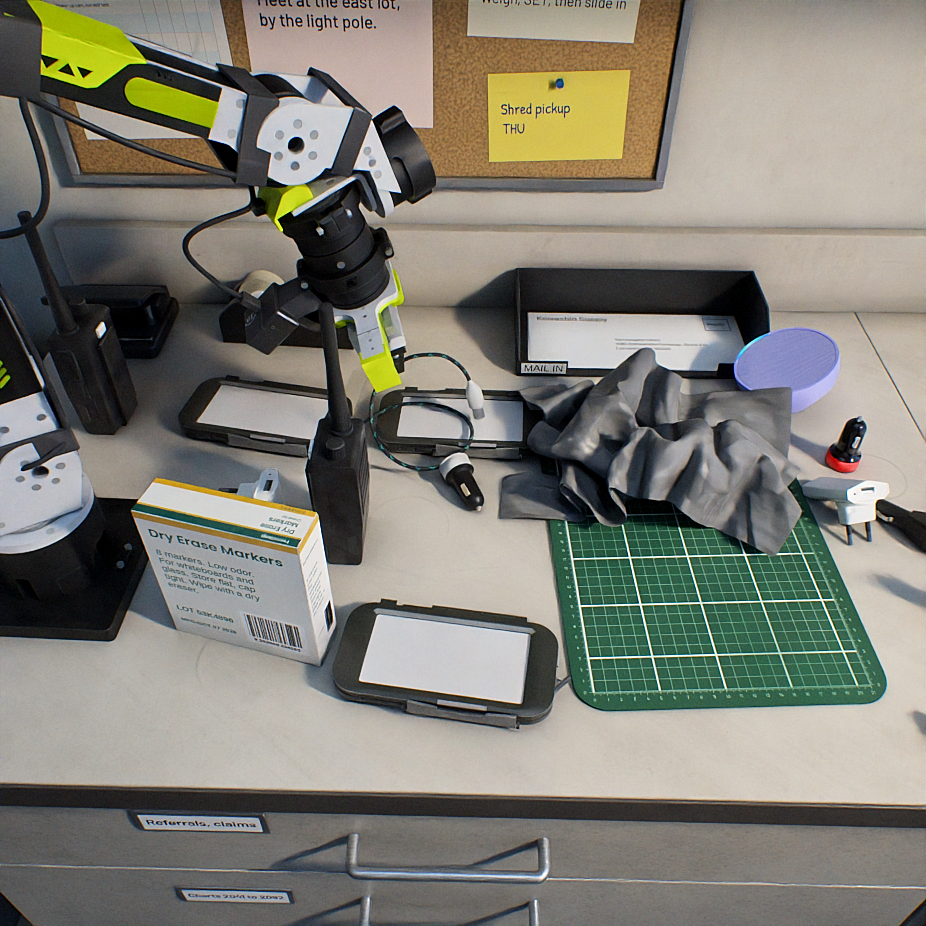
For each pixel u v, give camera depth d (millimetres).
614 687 644
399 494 796
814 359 839
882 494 733
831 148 900
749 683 647
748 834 701
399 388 911
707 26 822
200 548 596
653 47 825
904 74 847
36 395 592
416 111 872
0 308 541
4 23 448
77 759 606
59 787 592
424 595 711
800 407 836
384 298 685
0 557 651
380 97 863
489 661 645
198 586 631
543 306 1007
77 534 669
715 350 952
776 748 611
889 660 665
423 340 975
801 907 808
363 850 743
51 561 663
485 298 1014
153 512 587
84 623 672
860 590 714
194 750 611
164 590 649
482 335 982
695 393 904
